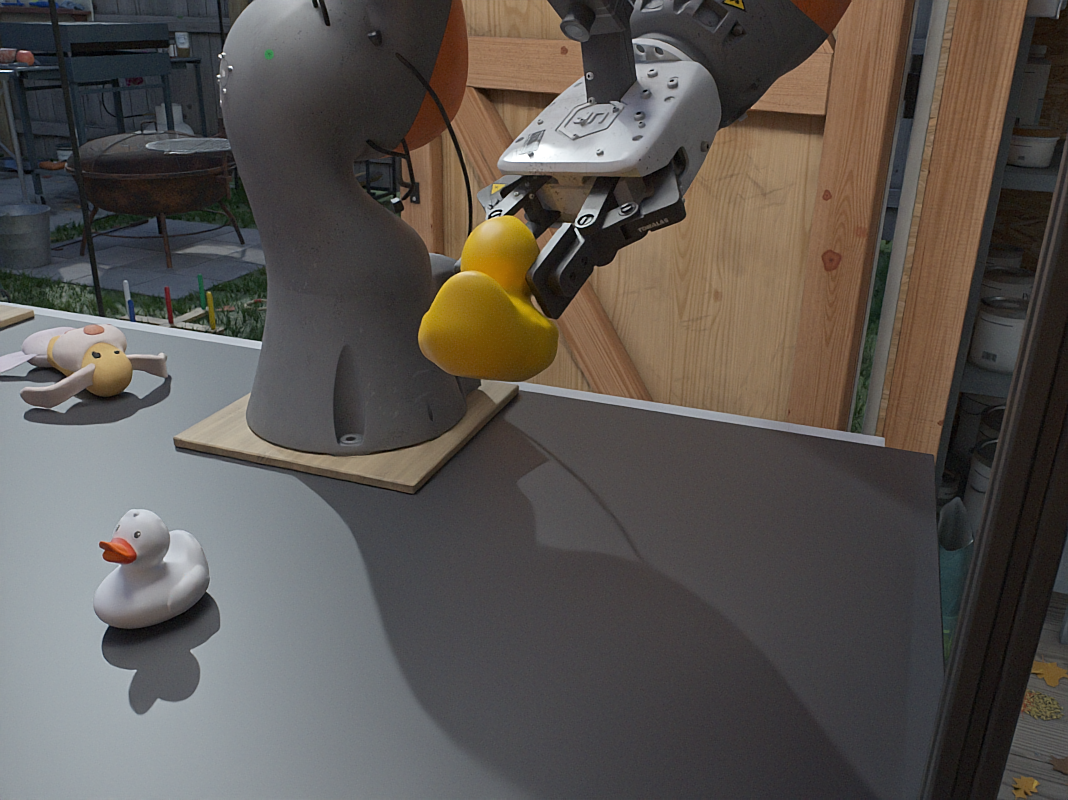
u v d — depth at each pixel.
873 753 0.602
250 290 4.076
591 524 0.861
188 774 0.575
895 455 1.008
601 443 1.022
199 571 0.724
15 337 1.302
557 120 0.540
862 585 0.778
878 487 0.939
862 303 1.478
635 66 0.529
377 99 0.876
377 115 0.886
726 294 1.631
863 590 0.771
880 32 1.325
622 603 0.748
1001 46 1.332
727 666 0.679
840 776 0.583
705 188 1.596
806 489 0.932
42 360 1.178
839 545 0.836
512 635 0.708
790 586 0.775
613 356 1.770
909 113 1.401
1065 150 0.247
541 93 1.738
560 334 1.877
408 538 0.833
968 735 0.303
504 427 1.056
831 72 1.383
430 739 0.606
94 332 1.099
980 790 0.303
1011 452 0.263
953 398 1.796
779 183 1.516
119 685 0.648
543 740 0.607
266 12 0.846
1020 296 2.002
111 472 0.938
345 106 0.864
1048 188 1.617
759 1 0.549
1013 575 0.280
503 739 0.607
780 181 1.514
